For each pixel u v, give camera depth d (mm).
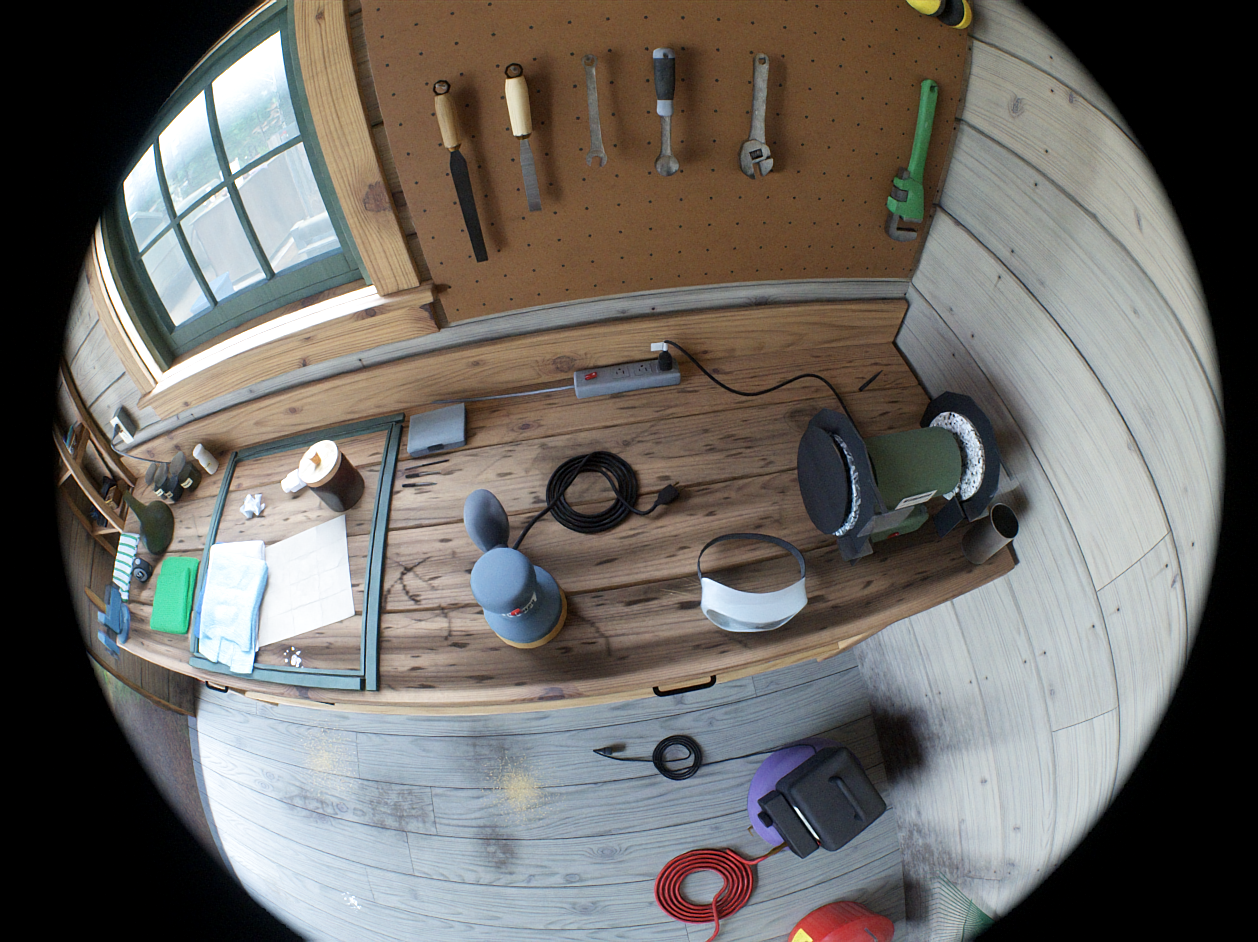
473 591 531
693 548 709
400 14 326
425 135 496
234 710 1178
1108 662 372
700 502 757
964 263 694
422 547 717
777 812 888
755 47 457
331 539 721
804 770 932
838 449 581
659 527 733
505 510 757
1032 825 403
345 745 1197
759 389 899
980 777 661
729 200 675
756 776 1079
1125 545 379
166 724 975
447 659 608
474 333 837
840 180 653
